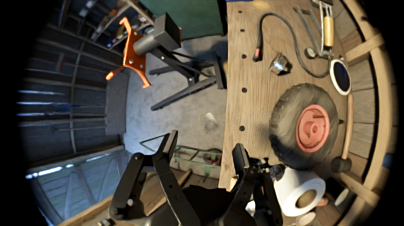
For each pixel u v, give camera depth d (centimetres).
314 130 19.0
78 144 84.7
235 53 30.4
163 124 138.9
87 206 60.5
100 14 60.8
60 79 49.2
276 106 23.2
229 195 6.7
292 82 25.8
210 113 121.1
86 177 77.8
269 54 27.4
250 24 28.3
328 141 16.3
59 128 49.7
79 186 60.7
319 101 17.4
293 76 25.5
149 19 79.4
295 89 20.3
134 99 156.1
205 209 5.4
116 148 148.1
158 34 36.6
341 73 17.1
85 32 63.9
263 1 25.6
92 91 110.3
